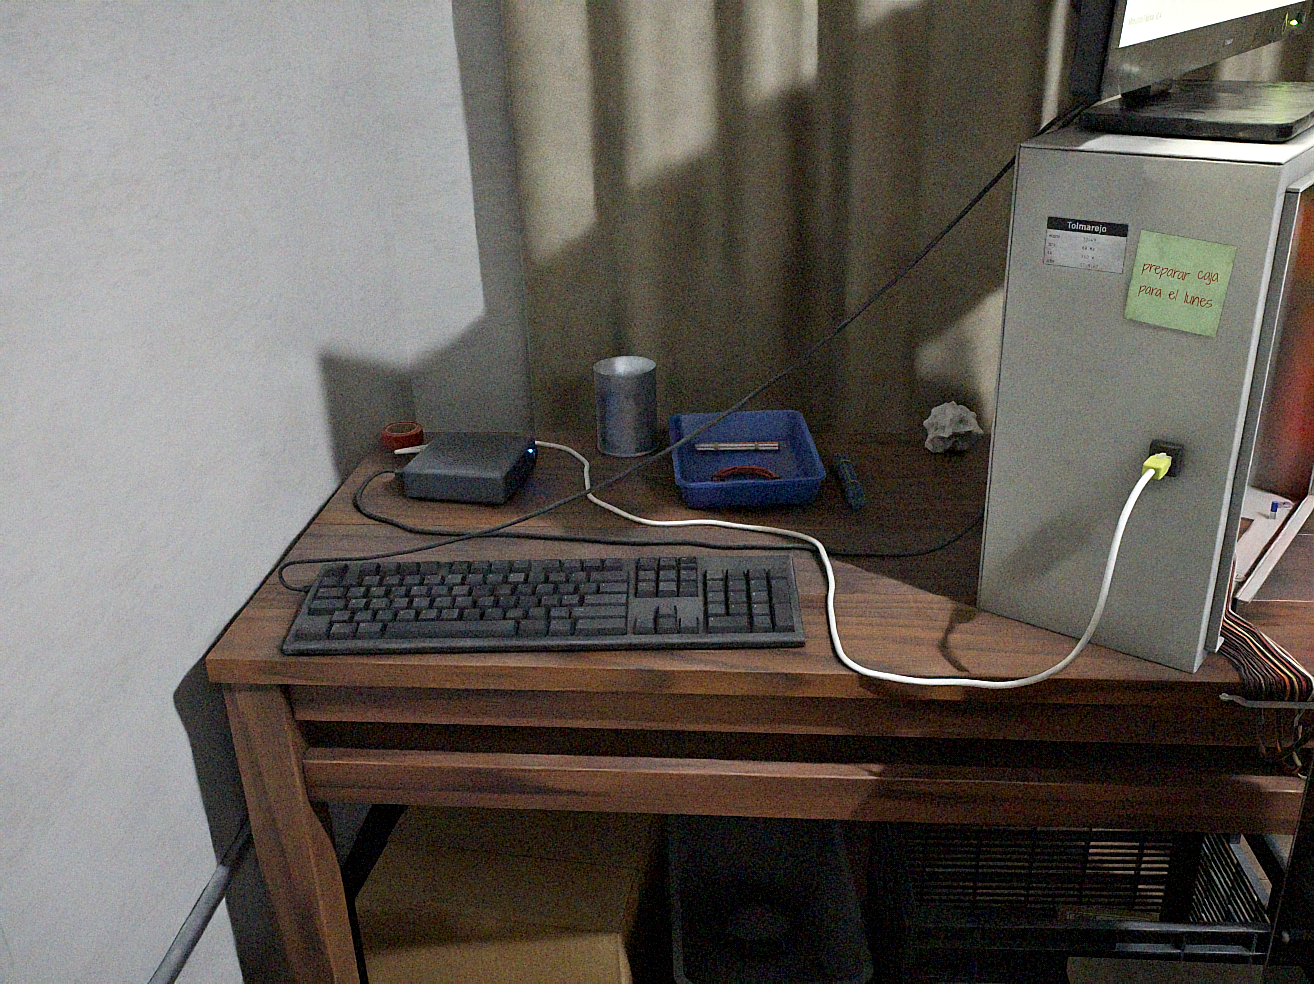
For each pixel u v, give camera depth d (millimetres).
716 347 1653
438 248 1721
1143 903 1514
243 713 1071
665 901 1598
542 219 1603
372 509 1312
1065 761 1064
